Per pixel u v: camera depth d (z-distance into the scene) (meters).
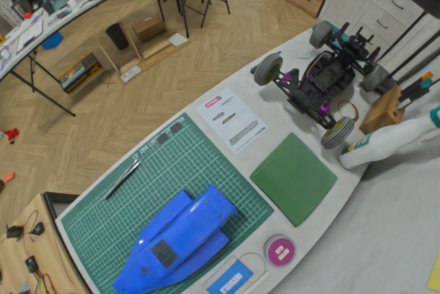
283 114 0.377
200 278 0.266
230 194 0.318
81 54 1.536
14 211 0.950
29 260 0.256
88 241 0.278
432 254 0.097
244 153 0.346
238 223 0.300
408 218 0.158
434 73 0.298
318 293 0.191
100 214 0.298
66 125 1.227
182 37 1.545
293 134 0.349
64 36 1.712
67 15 0.653
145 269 0.233
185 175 0.329
